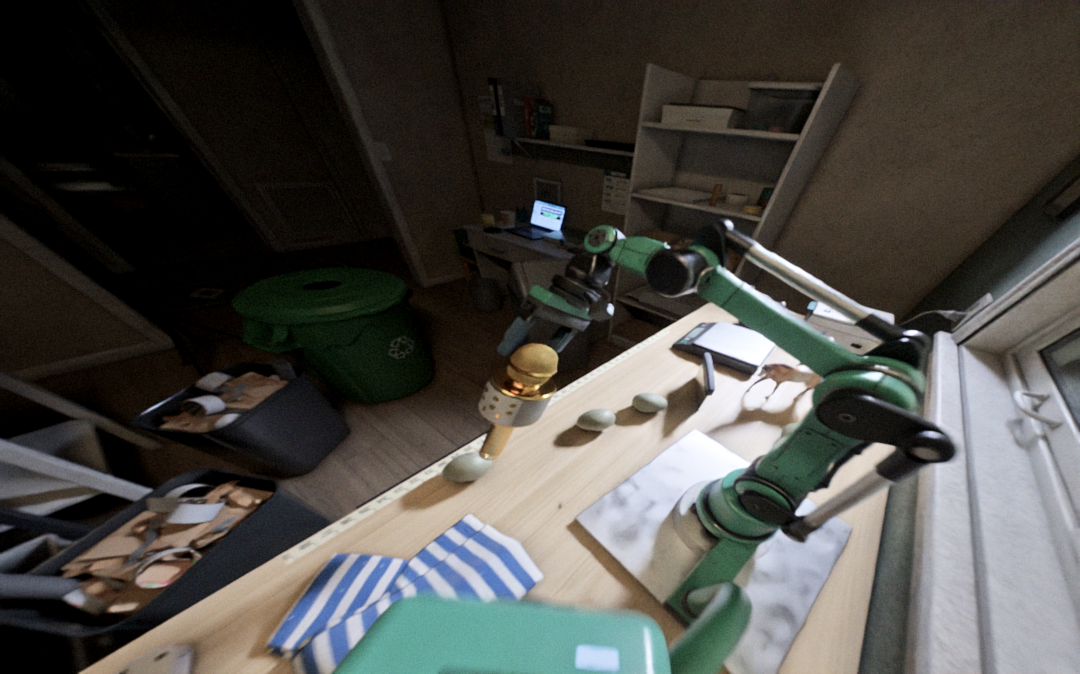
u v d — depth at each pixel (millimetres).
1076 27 903
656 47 1462
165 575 707
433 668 84
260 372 1283
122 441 1403
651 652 95
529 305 345
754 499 351
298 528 942
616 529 498
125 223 3556
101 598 655
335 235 3497
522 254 2086
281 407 1164
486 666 86
